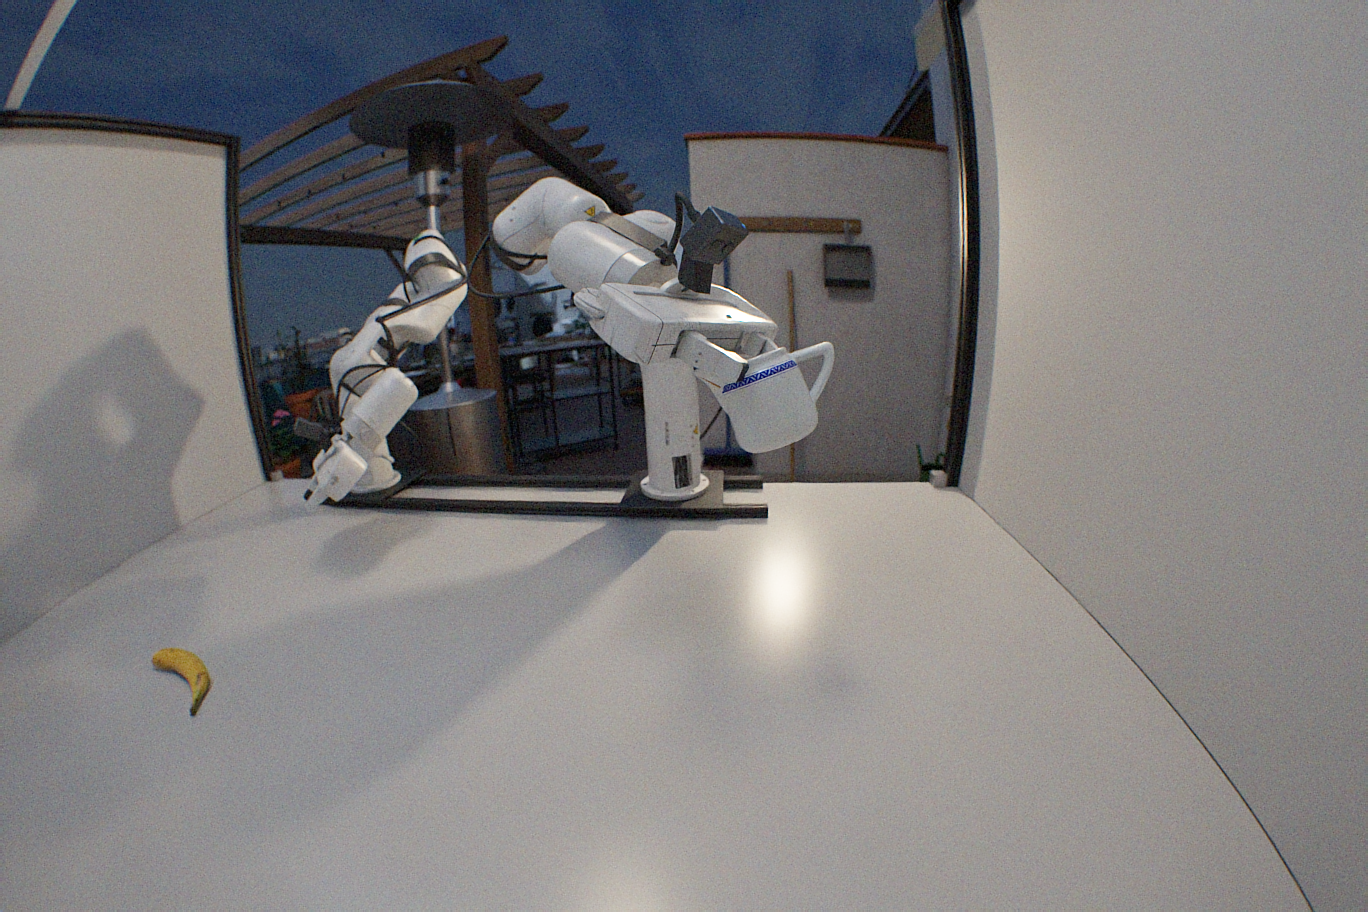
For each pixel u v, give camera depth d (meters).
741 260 2.225
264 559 0.637
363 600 0.551
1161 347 0.324
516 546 0.707
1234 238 0.198
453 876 0.229
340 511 0.843
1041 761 0.280
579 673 0.446
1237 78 0.124
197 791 0.220
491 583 0.606
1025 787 0.262
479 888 0.224
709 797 0.308
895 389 2.352
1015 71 0.454
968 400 0.795
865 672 0.425
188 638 0.410
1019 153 0.515
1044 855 0.202
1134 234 0.333
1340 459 0.118
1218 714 0.211
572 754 0.349
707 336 0.368
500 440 2.165
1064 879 0.178
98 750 0.194
